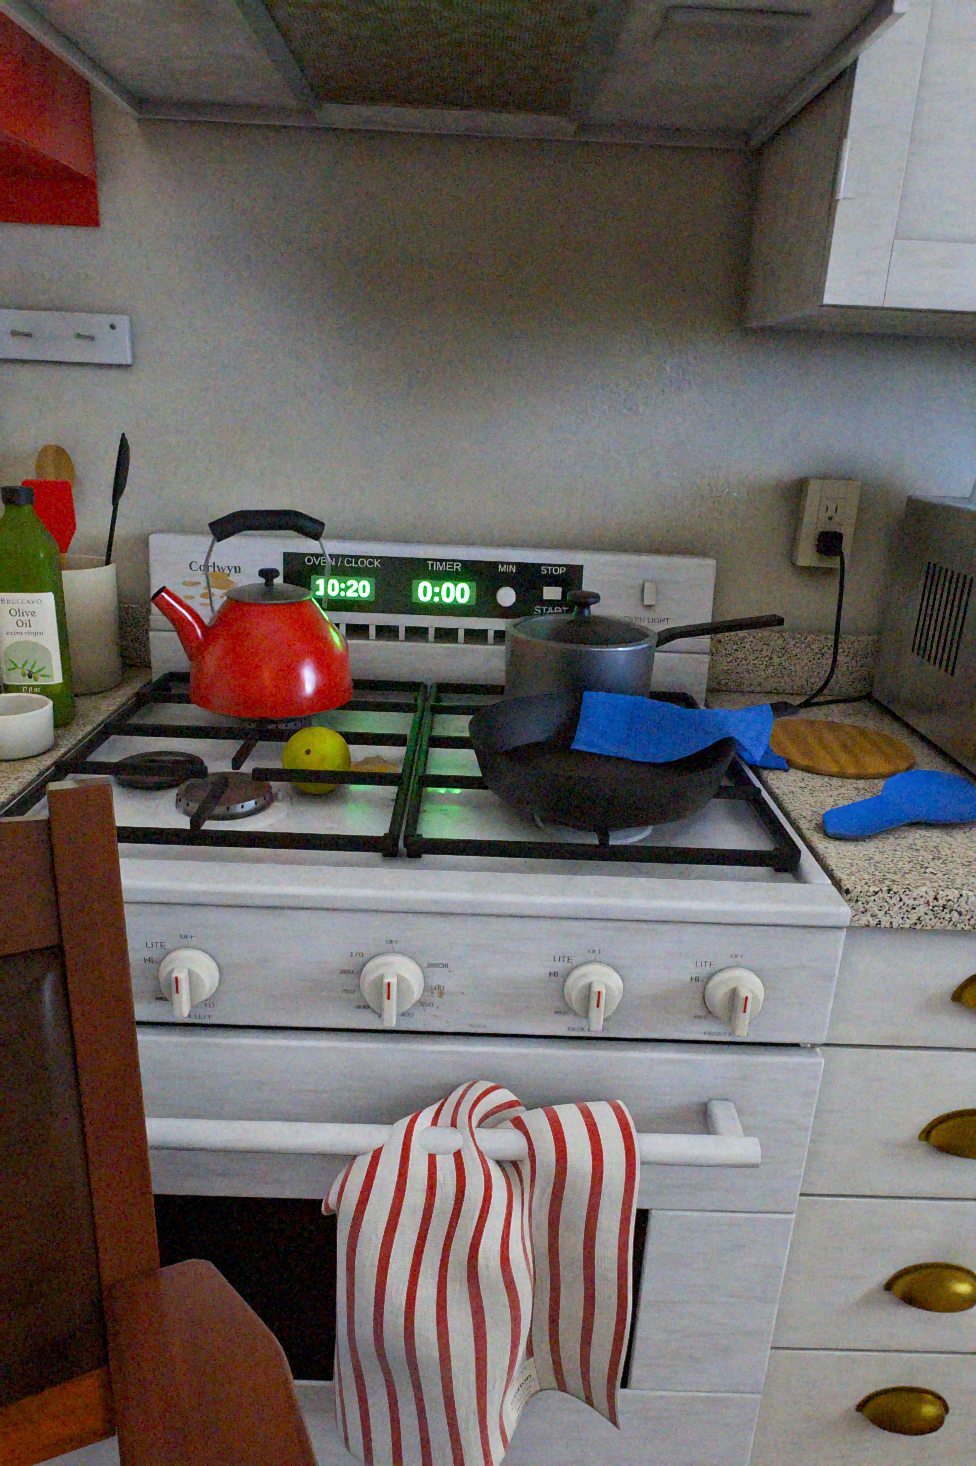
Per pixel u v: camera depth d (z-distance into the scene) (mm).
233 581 1308
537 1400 983
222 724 1218
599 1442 1003
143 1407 572
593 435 1315
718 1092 860
